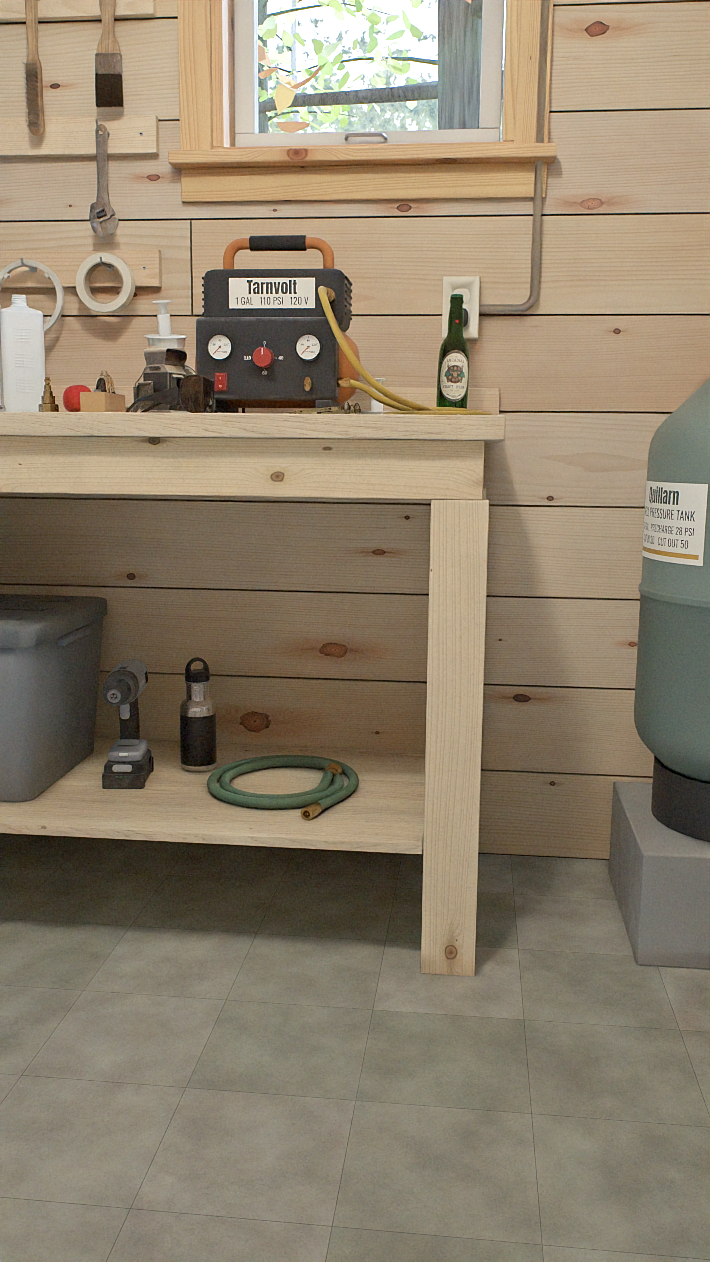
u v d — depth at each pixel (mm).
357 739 2230
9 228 2127
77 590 2241
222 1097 1392
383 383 2100
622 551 2105
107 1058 1478
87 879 2087
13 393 1827
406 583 2163
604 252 2014
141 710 2271
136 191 2088
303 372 1763
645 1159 1279
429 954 1719
